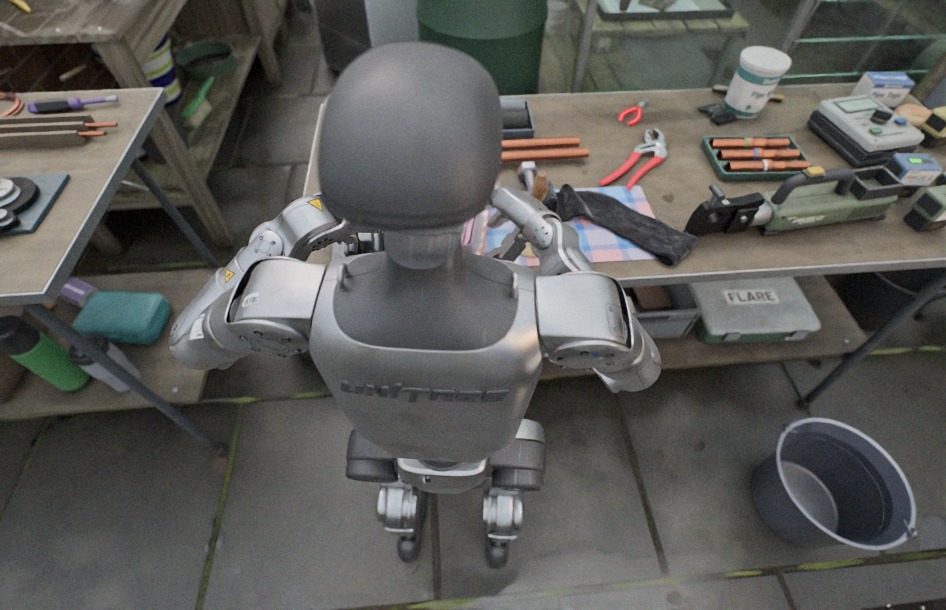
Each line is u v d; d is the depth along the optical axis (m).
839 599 1.220
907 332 1.715
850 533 1.254
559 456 1.440
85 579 1.241
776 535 1.308
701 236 0.899
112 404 1.219
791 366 1.628
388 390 0.413
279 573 1.251
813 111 1.095
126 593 1.222
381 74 0.250
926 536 1.308
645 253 0.872
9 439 1.466
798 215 0.866
